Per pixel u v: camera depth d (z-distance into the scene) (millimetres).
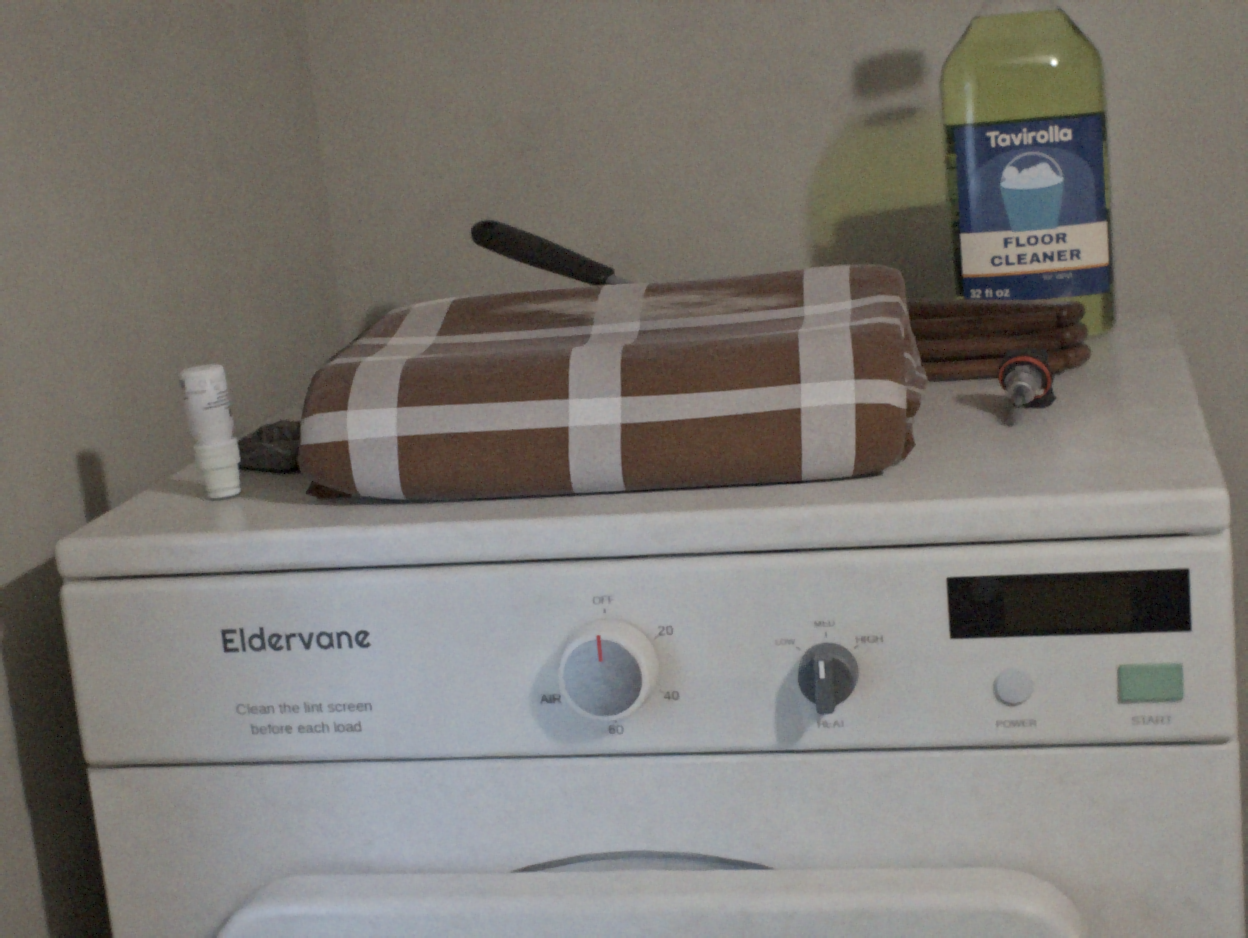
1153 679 1067
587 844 1150
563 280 1790
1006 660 1082
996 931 1066
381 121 1788
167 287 1485
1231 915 1094
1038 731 1087
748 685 1110
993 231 1469
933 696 1093
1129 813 1092
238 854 1190
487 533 1120
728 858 1138
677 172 1753
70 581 1177
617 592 1112
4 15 1275
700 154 1746
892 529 1080
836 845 1124
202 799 1187
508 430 1152
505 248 1568
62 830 1298
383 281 1819
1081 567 1064
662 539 1103
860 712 1102
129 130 1437
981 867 1113
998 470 1127
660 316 1268
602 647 1098
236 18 1632
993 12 1680
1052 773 1095
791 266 1752
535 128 1766
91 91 1384
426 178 1792
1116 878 1100
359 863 1178
